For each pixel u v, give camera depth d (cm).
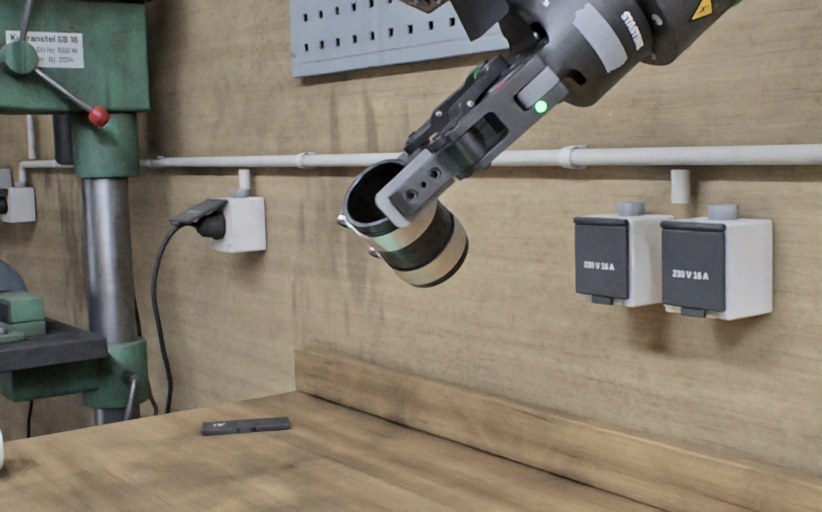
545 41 55.1
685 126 93.4
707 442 94.1
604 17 55.3
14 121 250.0
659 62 60.0
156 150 185.4
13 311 158.1
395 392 126.9
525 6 55.9
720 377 92.4
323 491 102.8
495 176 114.2
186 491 103.9
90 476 109.6
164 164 177.8
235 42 159.1
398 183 54.1
